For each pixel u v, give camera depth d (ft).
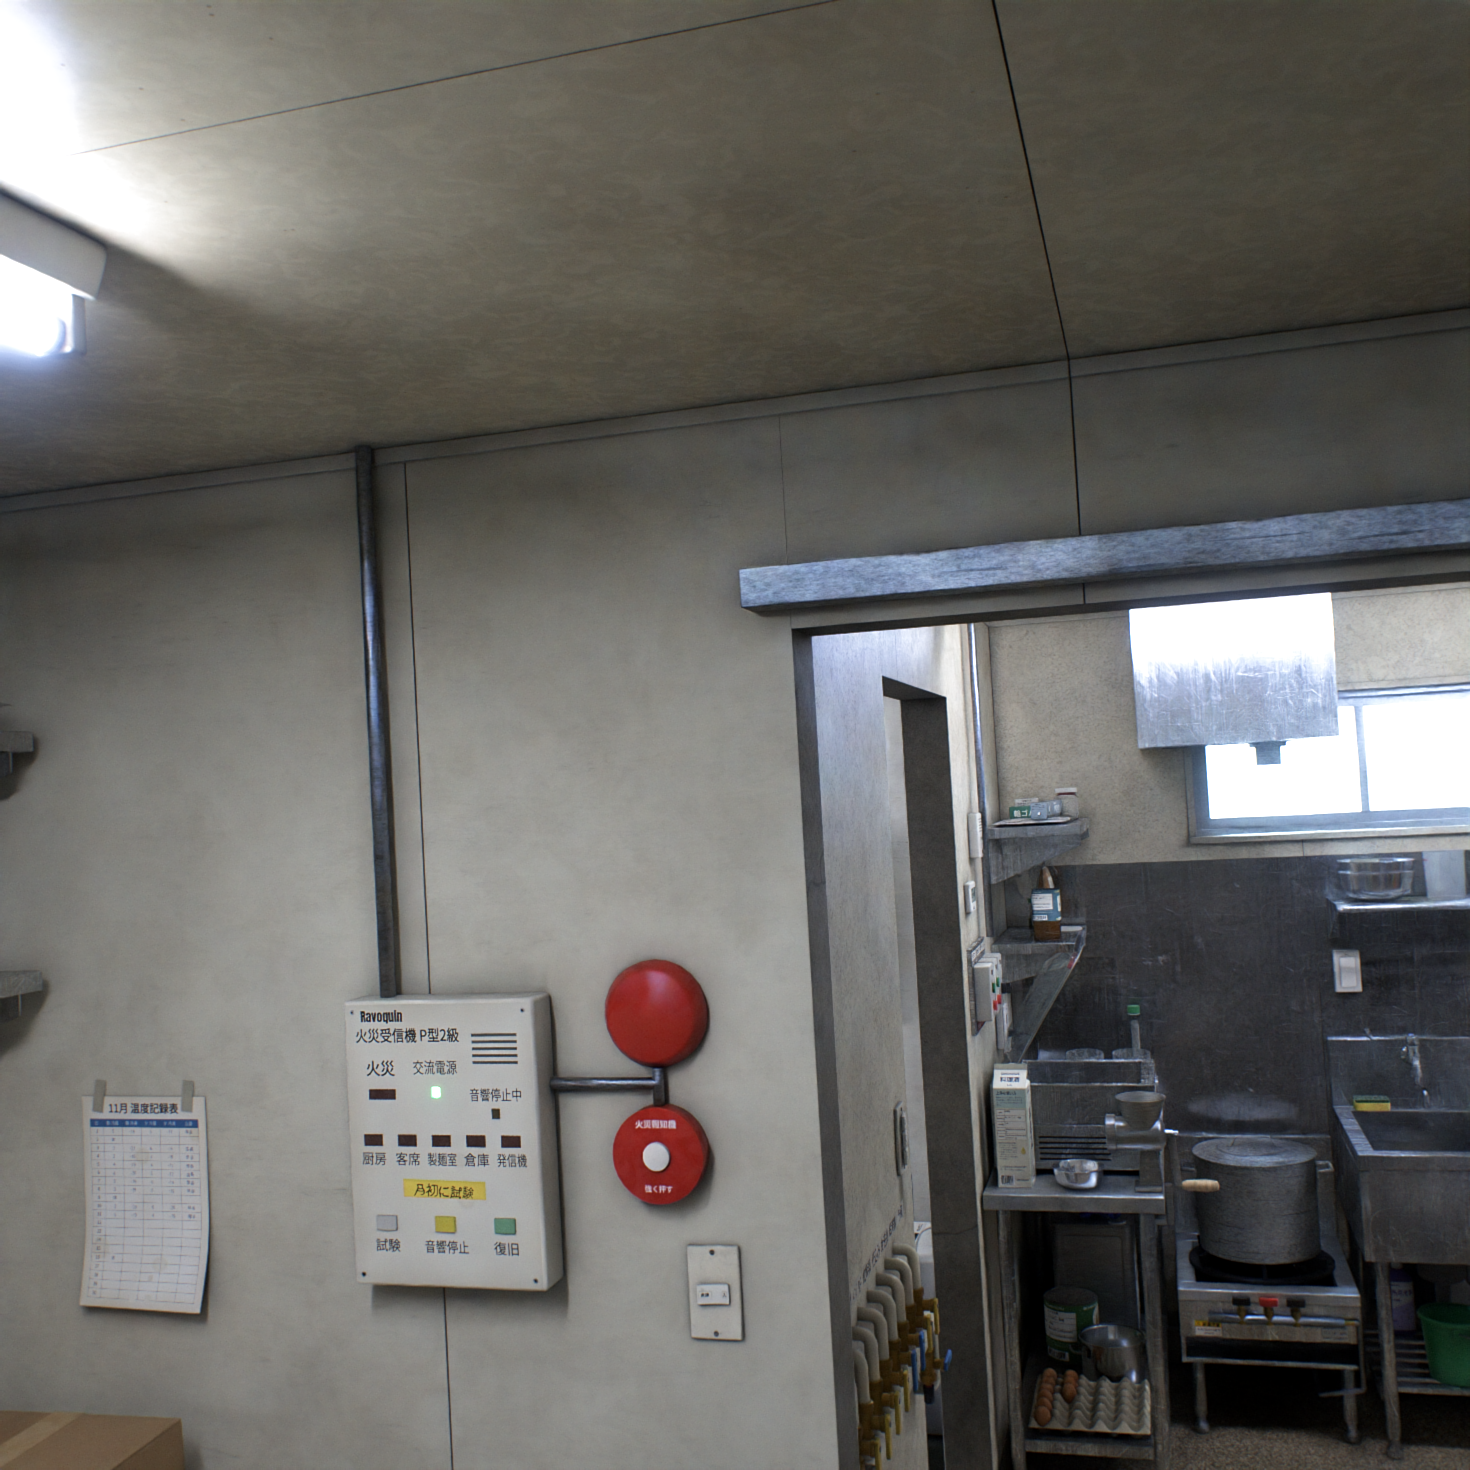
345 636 6.723
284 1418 6.729
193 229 4.082
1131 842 15.026
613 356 5.474
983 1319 11.776
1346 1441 12.892
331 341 5.117
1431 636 14.302
